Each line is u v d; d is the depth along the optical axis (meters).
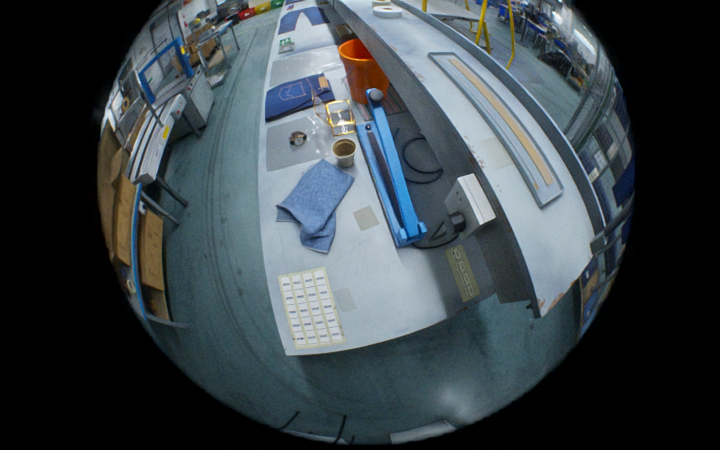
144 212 0.997
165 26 2.845
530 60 3.305
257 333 1.116
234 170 1.866
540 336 0.911
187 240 1.468
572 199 0.281
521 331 1.007
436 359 1.017
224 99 2.534
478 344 1.034
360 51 1.001
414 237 0.665
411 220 0.634
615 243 0.716
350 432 0.567
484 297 0.585
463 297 0.595
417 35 0.601
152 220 1.151
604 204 1.005
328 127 0.994
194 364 0.731
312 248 0.699
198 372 0.671
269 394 0.789
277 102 1.072
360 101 1.056
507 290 0.282
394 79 0.599
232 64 3.174
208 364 0.815
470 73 0.468
